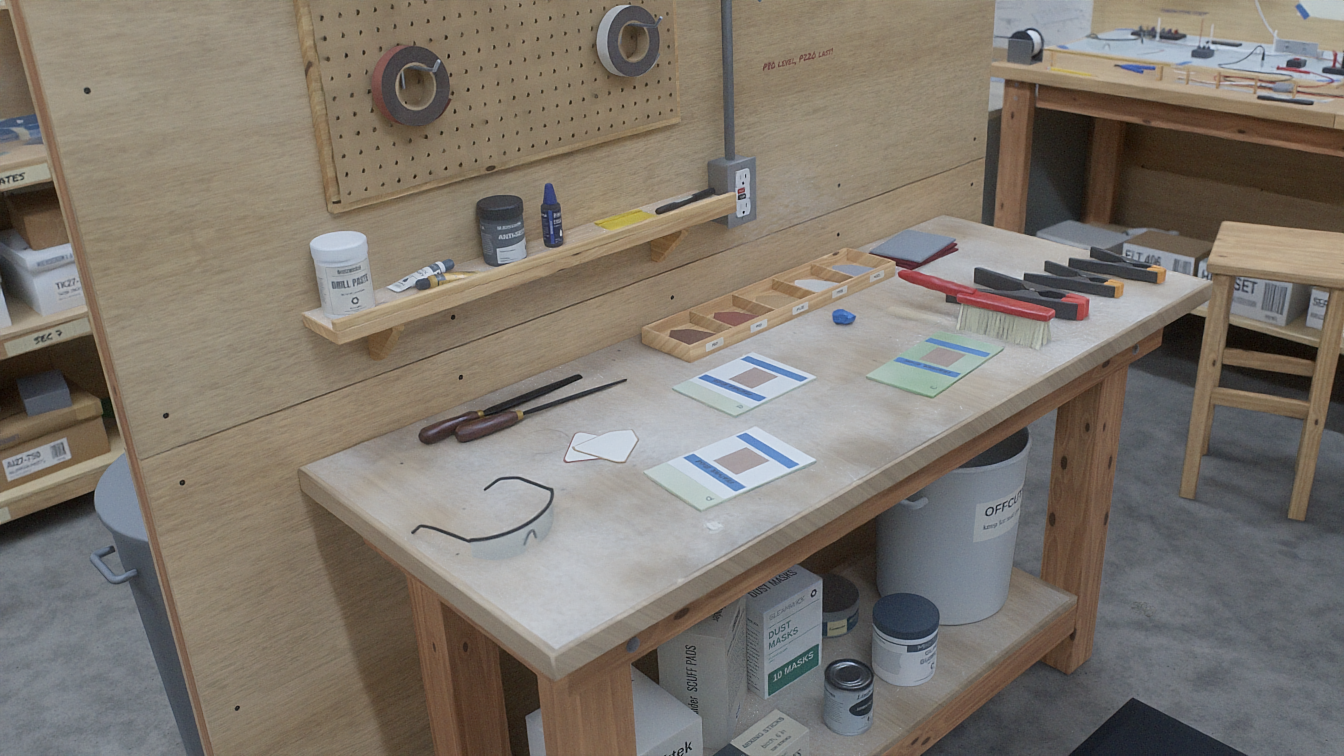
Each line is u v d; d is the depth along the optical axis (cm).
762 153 221.5
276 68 156.6
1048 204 422.8
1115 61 365.6
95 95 143.0
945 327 209.8
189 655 173.2
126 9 142.5
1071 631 249.3
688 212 199.2
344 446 180.0
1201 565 288.0
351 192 166.3
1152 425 350.1
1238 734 237.4
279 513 175.9
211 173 154.9
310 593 183.5
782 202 229.0
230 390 165.2
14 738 251.3
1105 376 217.5
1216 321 293.4
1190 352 392.4
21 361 348.8
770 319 211.5
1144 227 426.1
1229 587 279.9
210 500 168.0
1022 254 239.9
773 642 218.8
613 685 157.4
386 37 163.1
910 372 193.4
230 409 166.1
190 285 157.3
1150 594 278.8
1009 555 237.4
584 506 162.3
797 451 172.1
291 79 158.3
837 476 166.5
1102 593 279.9
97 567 195.4
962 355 198.2
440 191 178.3
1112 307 214.5
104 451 331.2
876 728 214.4
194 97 150.7
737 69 211.2
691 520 158.1
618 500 163.3
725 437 177.8
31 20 136.2
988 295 205.5
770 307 213.8
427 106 166.1
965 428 179.5
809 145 229.4
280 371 169.4
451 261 179.8
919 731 217.5
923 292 224.4
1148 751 232.9
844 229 243.7
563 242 190.7
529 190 189.0
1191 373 378.9
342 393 177.1
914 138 250.3
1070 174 426.8
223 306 161.1
